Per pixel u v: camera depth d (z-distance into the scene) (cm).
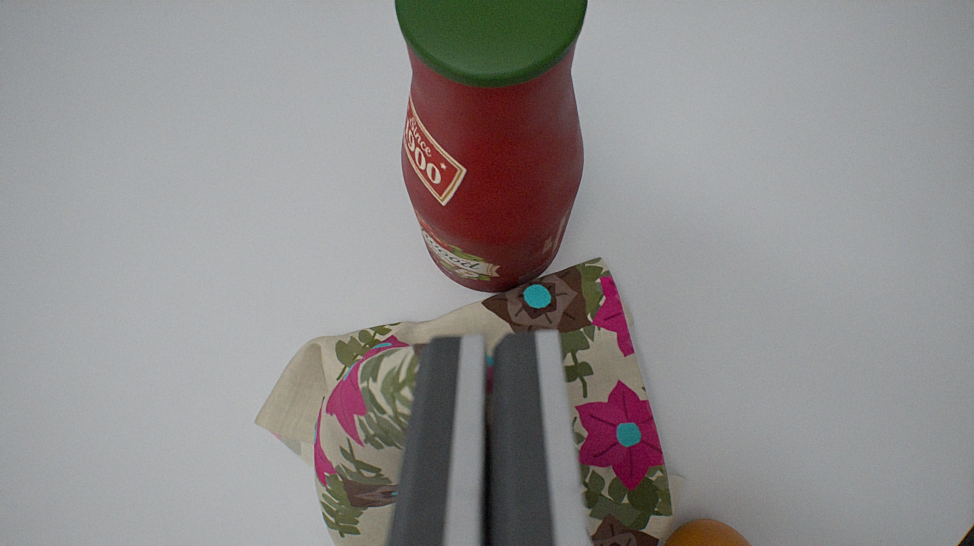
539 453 7.0
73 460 35.7
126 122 40.5
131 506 35.1
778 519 34.6
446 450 7.2
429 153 24.1
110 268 38.3
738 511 34.7
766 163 39.5
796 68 41.0
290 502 35.0
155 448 35.8
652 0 42.3
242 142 40.1
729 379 36.4
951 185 39.0
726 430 35.7
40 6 42.6
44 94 41.1
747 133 40.0
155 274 38.2
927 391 36.1
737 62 41.1
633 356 35.9
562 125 23.3
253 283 38.0
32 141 40.3
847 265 37.9
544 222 27.9
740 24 41.8
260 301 37.7
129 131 40.4
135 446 35.8
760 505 34.8
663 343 36.9
